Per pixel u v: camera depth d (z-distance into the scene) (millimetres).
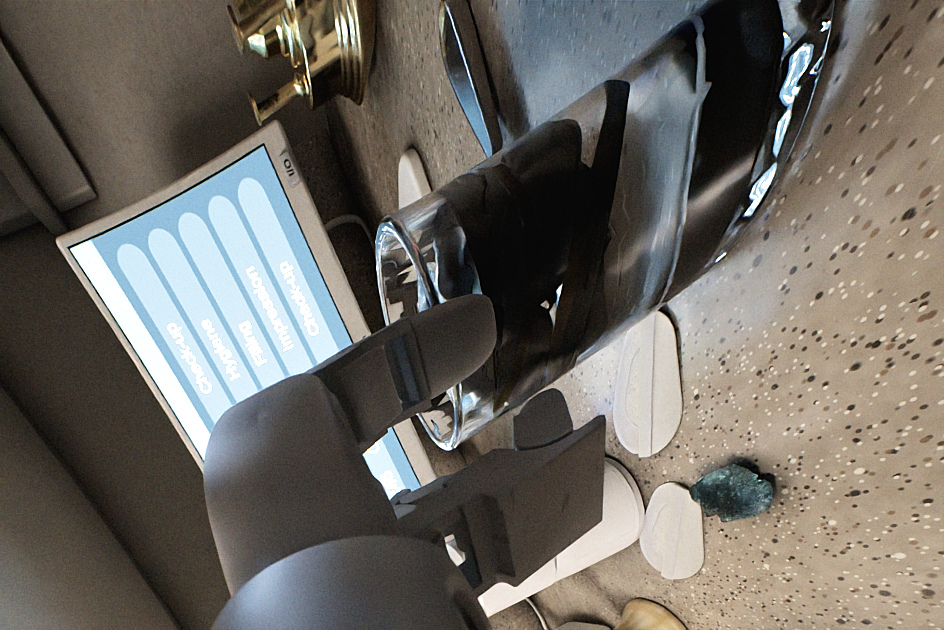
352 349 117
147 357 433
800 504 197
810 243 161
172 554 618
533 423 96
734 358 194
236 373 440
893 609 189
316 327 439
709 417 216
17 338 572
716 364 202
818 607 215
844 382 167
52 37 543
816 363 171
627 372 248
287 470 67
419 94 337
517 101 252
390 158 417
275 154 420
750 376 192
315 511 63
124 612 531
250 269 429
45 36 542
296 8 330
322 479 66
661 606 325
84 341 575
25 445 539
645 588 335
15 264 563
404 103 360
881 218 148
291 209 425
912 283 147
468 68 263
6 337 571
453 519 80
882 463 168
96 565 530
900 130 141
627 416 262
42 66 545
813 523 197
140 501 605
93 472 596
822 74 150
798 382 178
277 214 425
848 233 154
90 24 543
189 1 545
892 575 183
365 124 441
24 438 545
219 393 441
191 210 421
